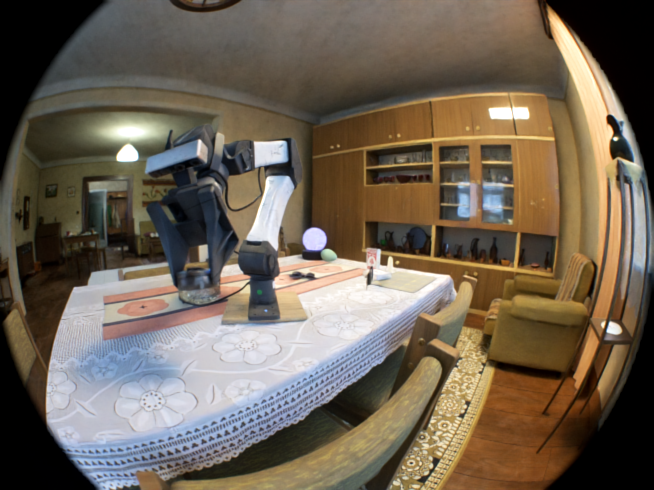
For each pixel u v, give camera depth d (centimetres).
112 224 705.5
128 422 17.9
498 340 128.9
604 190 75.1
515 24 93.5
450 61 199.4
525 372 117.1
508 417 84.0
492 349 131.6
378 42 189.5
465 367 139.5
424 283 82.1
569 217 185.7
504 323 126.2
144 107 215.0
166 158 27.4
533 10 56.9
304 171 413.3
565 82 122.9
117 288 65.7
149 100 215.2
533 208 179.1
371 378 74.8
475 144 211.2
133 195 556.7
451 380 128.4
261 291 57.0
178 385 28.1
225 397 27.7
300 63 237.5
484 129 201.3
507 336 124.5
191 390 27.7
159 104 225.2
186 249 35.7
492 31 121.8
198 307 57.7
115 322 42.2
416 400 26.5
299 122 391.9
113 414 17.8
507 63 163.3
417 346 49.3
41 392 45.7
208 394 27.6
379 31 170.5
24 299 140.4
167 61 184.7
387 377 74.8
